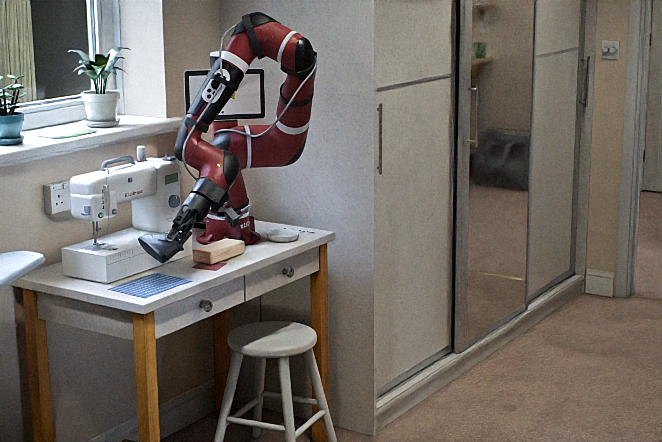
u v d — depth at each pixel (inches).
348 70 150.99
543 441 158.23
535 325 206.43
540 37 198.47
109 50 155.66
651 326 205.40
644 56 212.61
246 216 147.45
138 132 147.05
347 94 151.80
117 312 126.35
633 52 211.29
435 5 165.30
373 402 159.34
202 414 167.08
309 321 162.64
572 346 195.51
